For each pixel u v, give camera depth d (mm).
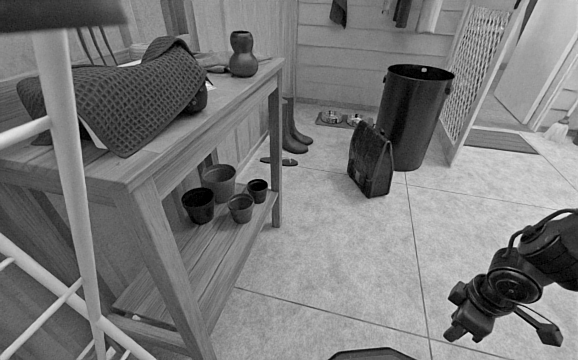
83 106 319
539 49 2469
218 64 767
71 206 215
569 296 1100
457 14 2076
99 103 337
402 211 1485
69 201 210
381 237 1325
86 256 267
